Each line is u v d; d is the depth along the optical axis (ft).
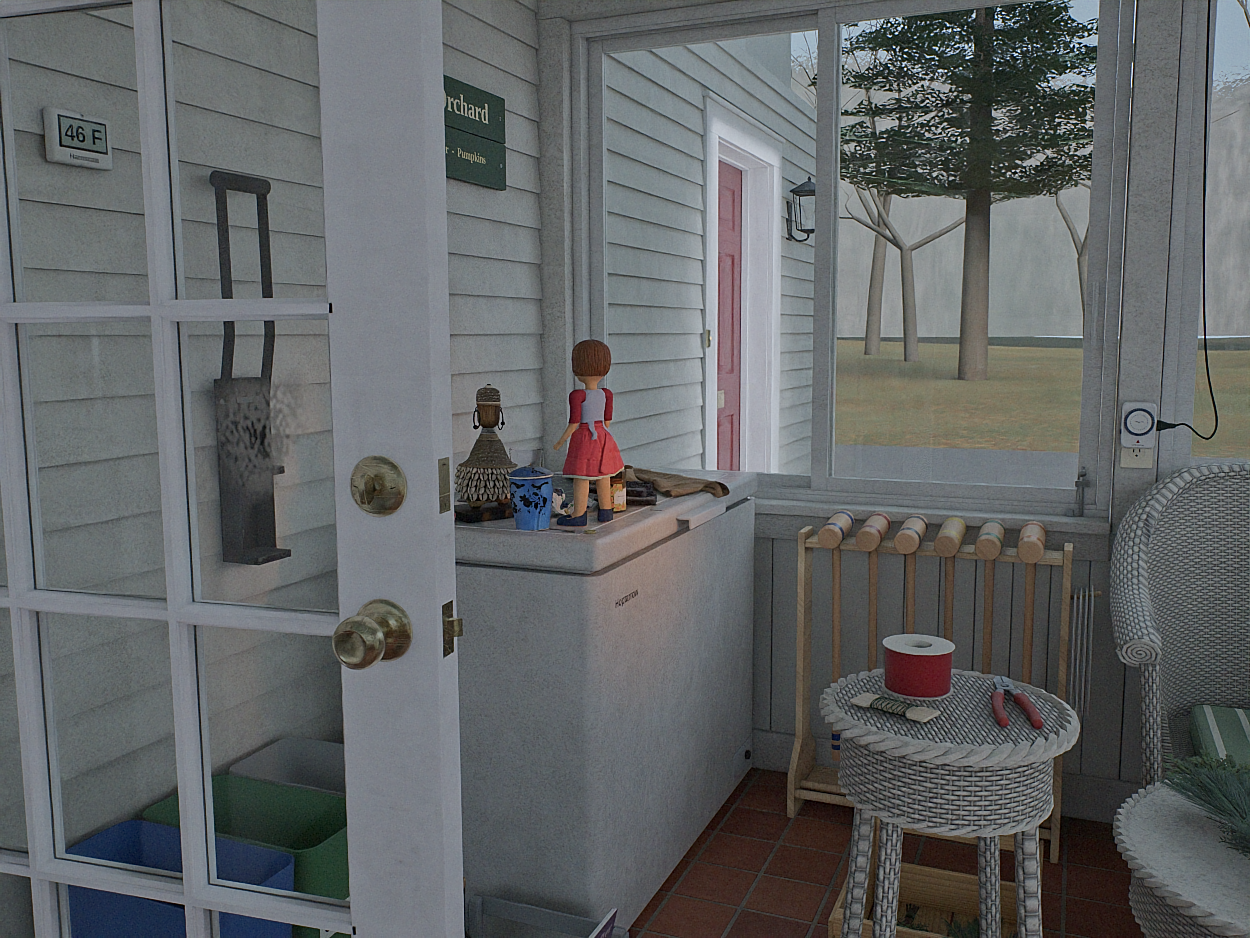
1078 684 7.994
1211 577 7.947
